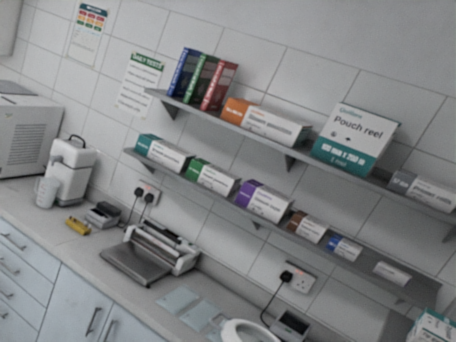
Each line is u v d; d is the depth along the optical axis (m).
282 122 1.765
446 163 1.636
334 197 1.886
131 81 2.389
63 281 2.141
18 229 2.277
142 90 2.357
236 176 2.005
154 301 1.945
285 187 2.001
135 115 2.411
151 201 2.391
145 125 2.389
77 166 2.406
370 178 1.674
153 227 2.228
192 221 2.318
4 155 2.502
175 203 2.361
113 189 2.597
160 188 2.401
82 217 2.474
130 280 2.040
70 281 2.111
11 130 2.444
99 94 2.539
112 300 1.970
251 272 2.170
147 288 2.022
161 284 2.088
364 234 1.841
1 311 2.491
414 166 1.696
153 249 2.270
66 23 2.593
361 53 1.736
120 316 1.958
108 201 2.613
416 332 1.014
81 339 2.135
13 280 2.383
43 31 2.712
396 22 1.653
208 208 2.250
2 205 2.327
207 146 2.194
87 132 2.641
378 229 1.807
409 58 1.648
